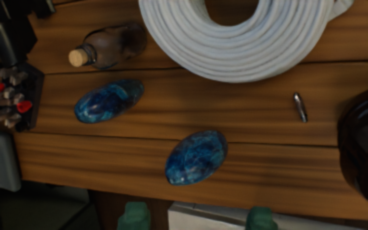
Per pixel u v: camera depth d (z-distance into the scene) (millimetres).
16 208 1265
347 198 372
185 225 557
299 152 377
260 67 307
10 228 1145
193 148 353
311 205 392
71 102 479
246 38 303
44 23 454
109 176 497
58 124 503
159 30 334
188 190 451
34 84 473
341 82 337
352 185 275
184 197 457
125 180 487
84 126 484
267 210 259
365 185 254
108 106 363
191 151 349
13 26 380
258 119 383
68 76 467
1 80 522
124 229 243
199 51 321
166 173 345
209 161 344
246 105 383
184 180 335
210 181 434
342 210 379
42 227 1134
